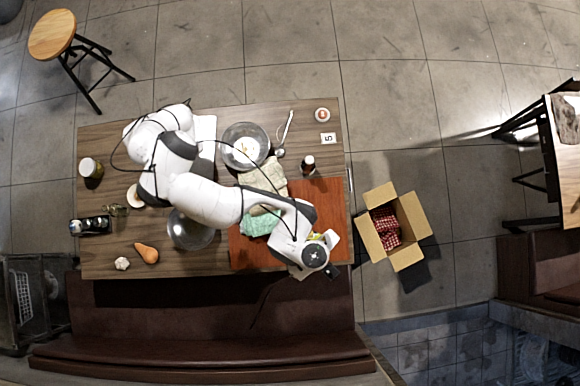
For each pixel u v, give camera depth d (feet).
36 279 5.715
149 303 5.941
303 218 3.617
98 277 5.109
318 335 5.548
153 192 3.226
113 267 5.130
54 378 4.132
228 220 3.264
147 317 5.913
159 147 3.205
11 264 5.732
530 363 6.260
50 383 3.921
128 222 5.206
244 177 5.032
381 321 7.386
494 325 7.375
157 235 5.192
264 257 5.168
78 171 5.279
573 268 6.060
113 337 5.858
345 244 5.198
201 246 5.023
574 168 5.376
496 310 7.073
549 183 5.666
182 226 5.179
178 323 5.912
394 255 6.551
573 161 5.389
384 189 6.635
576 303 4.762
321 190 5.275
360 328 6.833
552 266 6.065
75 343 5.087
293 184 5.280
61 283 6.737
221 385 4.389
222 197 3.219
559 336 4.801
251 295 5.983
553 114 5.475
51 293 6.497
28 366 4.423
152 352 4.890
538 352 6.125
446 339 7.344
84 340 5.323
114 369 4.396
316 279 6.022
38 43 5.352
